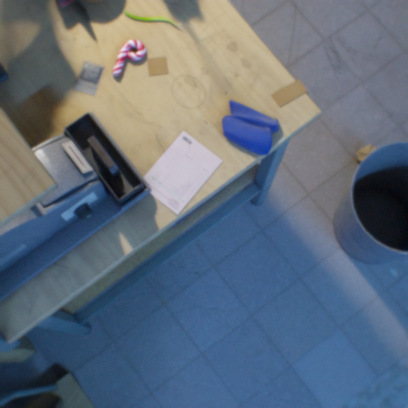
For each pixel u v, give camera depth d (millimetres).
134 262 2047
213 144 1480
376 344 2256
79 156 1320
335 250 2322
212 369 2235
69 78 1510
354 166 2386
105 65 1517
